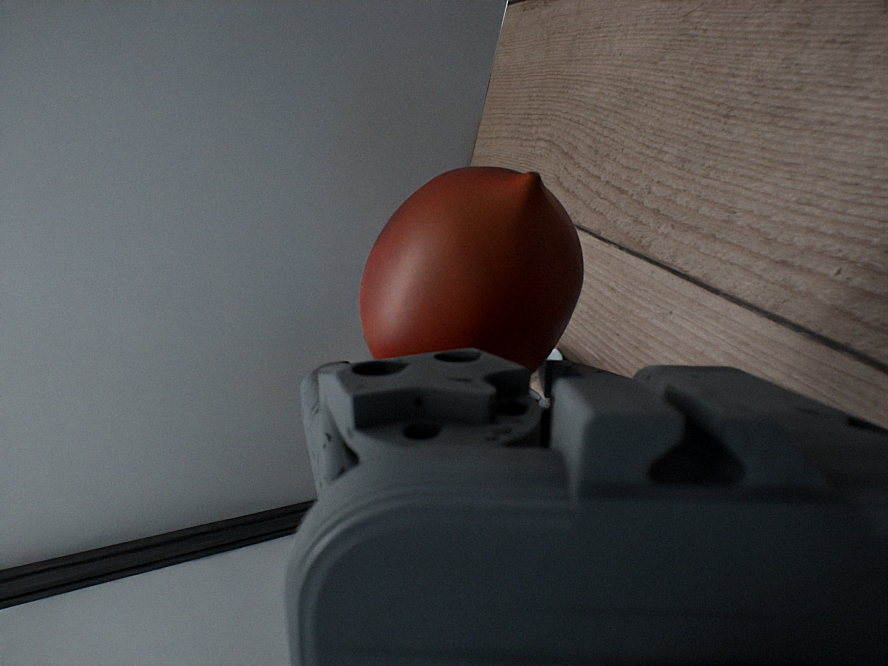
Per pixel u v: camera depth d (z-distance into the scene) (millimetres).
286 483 539
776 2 173
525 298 76
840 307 157
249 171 328
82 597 442
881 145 146
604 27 254
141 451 422
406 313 81
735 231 190
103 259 318
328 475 52
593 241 268
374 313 89
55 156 275
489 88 372
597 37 259
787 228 172
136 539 481
